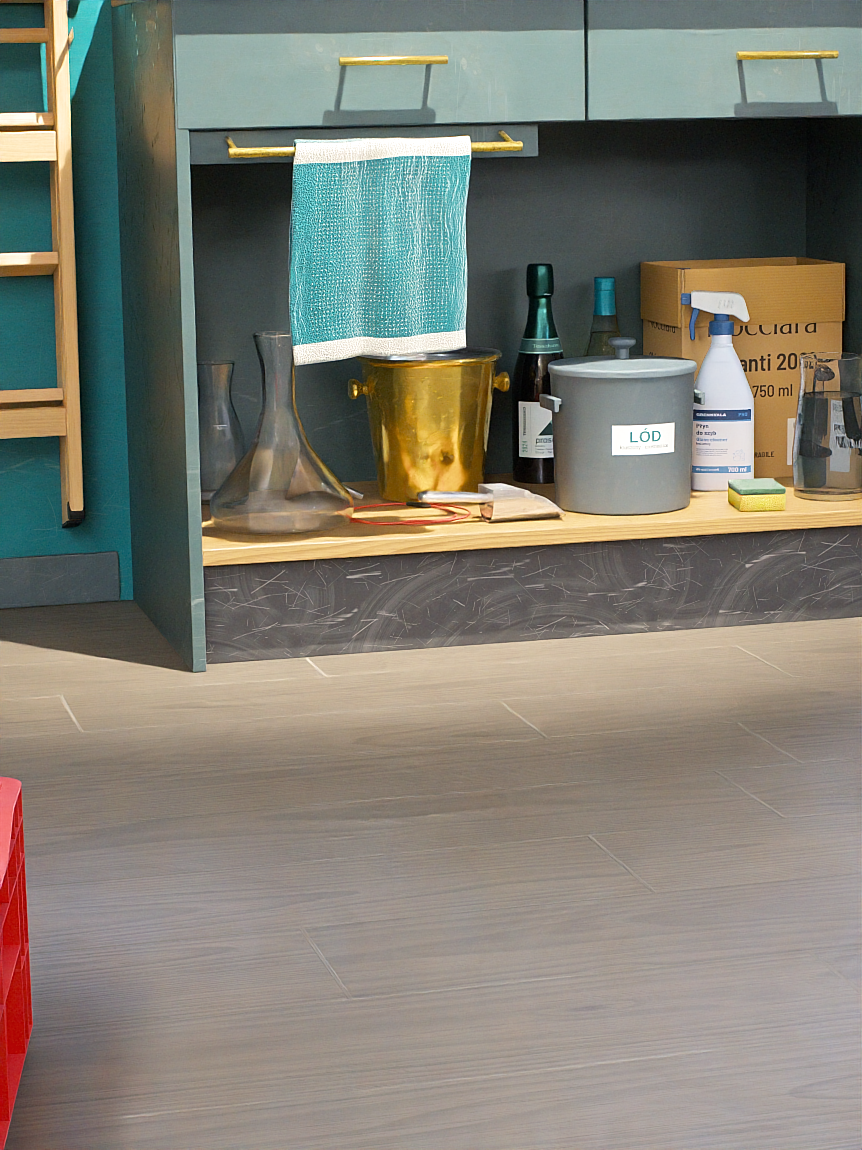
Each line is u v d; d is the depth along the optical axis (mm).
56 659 3536
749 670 3401
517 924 2396
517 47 3407
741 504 3641
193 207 3849
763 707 3201
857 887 2487
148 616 3795
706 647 3542
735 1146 1890
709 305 3801
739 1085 2004
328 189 3326
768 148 4059
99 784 2900
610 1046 2090
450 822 2729
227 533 3542
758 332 3904
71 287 3714
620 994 2208
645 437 3605
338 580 3516
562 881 2522
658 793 2826
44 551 3892
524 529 3534
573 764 2951
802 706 3203
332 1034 2127
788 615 3692
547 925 2392
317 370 3938
